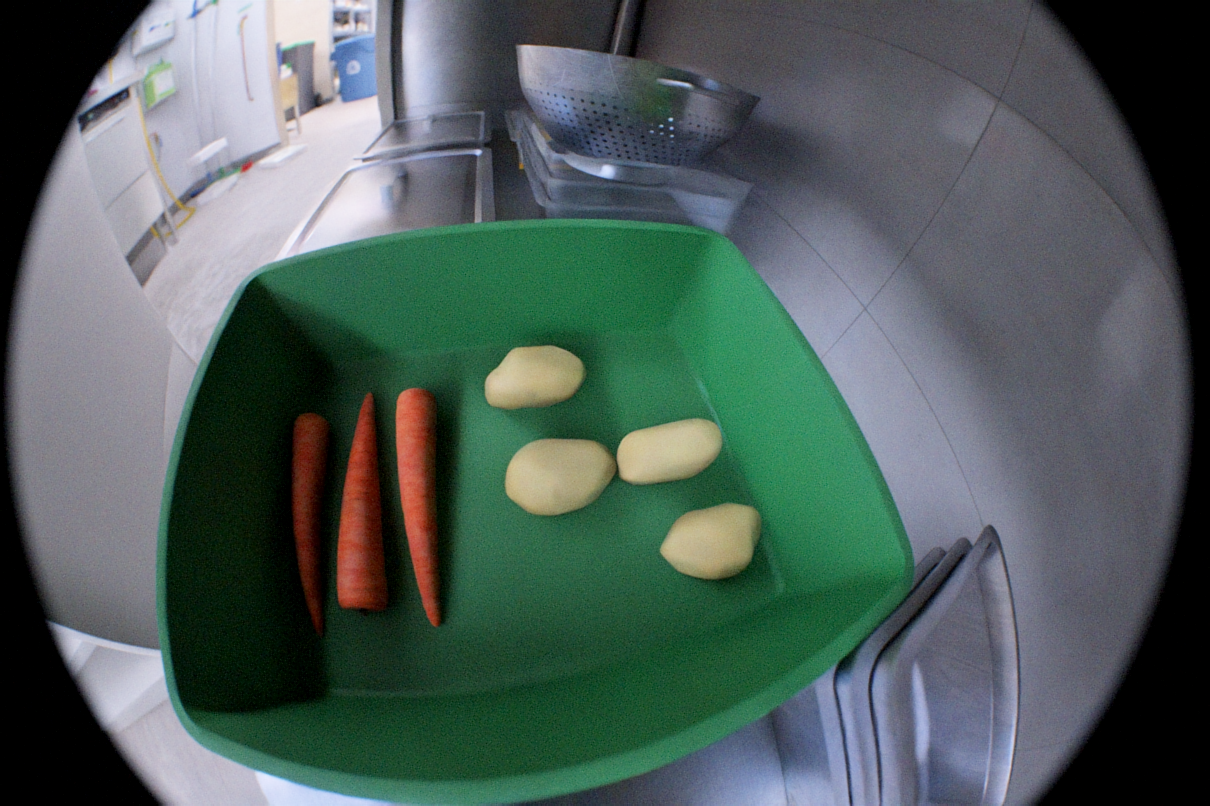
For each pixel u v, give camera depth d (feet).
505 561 0.683
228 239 2.099
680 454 0.747
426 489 0.668
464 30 1.556
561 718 0.369
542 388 0.801
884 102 0.623
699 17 1.244
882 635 0.332
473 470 0.783
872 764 0.197
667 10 1.466
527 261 0.812
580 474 0.707
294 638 0.444
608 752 0.254
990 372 0.566
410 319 0.834
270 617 0.405
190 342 1.384
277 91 2.741
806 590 0.639
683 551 0.647
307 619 0.486
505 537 0.713
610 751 0.256
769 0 0.772
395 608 0.569
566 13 1.634
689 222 1.744
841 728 0.309
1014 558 0.425
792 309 1.389
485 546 0.692
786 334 0.712
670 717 0.311
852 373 1.125
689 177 1.920
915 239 0.742
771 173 1.291
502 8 1.472
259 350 0.574
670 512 0.812
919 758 0.277
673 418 0.967
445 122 1.791
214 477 0.371
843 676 0.347
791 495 0.726
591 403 0.947
